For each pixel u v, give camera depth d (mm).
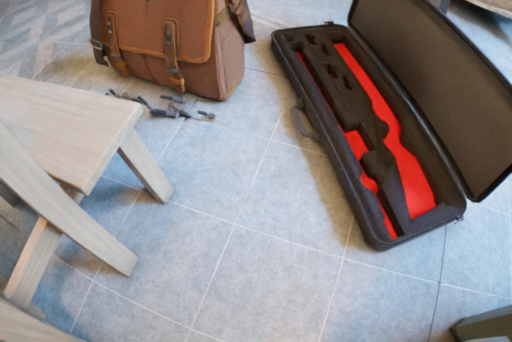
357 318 520
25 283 333
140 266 577
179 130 754
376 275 562
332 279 562
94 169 388
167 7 600
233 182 676
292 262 582
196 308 536
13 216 626
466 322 445
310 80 778
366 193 607
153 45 680
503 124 473
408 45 700
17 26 1182
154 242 604
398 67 757
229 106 793
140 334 505
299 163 700
